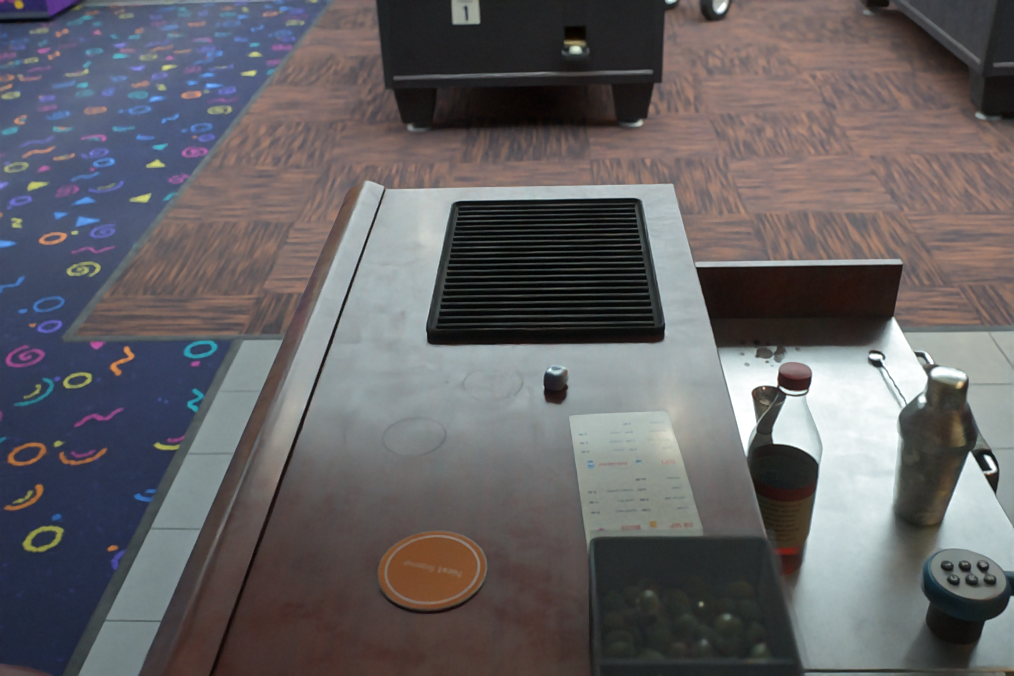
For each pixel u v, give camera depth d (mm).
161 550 2450
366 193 1612
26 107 5502
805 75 5495
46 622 2260
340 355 1222
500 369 1183
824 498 1310
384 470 1029
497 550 924
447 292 1329
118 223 4125
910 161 4397
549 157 4581
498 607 864
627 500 974
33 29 7025
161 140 4963
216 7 7381
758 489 1140
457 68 4692
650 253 1400
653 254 1423
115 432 2876
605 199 1566
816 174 4308
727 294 1688
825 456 1384
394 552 923
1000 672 1067
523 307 1296
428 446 1061
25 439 2862
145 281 3673
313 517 971
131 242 3964
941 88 5233
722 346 1636
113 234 4034
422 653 823
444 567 904
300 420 1104
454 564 907
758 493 1143
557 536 937
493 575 896
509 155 4620
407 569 903
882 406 1479
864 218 3918
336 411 1121
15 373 3165
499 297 1310
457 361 1201
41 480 2699
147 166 4666
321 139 4891
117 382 3101
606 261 1397
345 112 5225
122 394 3043
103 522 2546
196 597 865
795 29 6307
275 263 3761
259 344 3265
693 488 988
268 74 5864
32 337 3355
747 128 4816
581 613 855
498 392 1142
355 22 6841
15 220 4190
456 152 4676
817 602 1157
